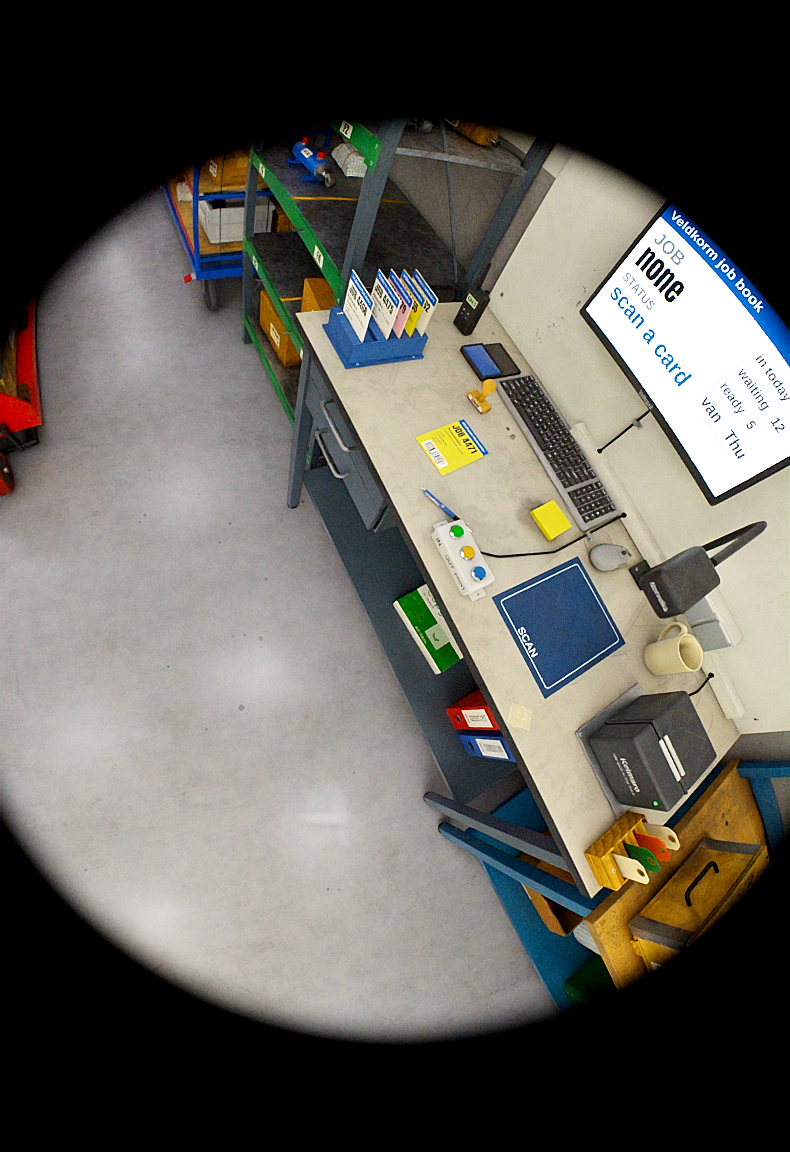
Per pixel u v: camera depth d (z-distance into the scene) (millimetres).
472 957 1357
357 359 873
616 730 716
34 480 1430
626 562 909
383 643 1430
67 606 1341
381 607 1471
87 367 1642
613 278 713
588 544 927
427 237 1162
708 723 874
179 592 1482
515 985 1356
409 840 1443
